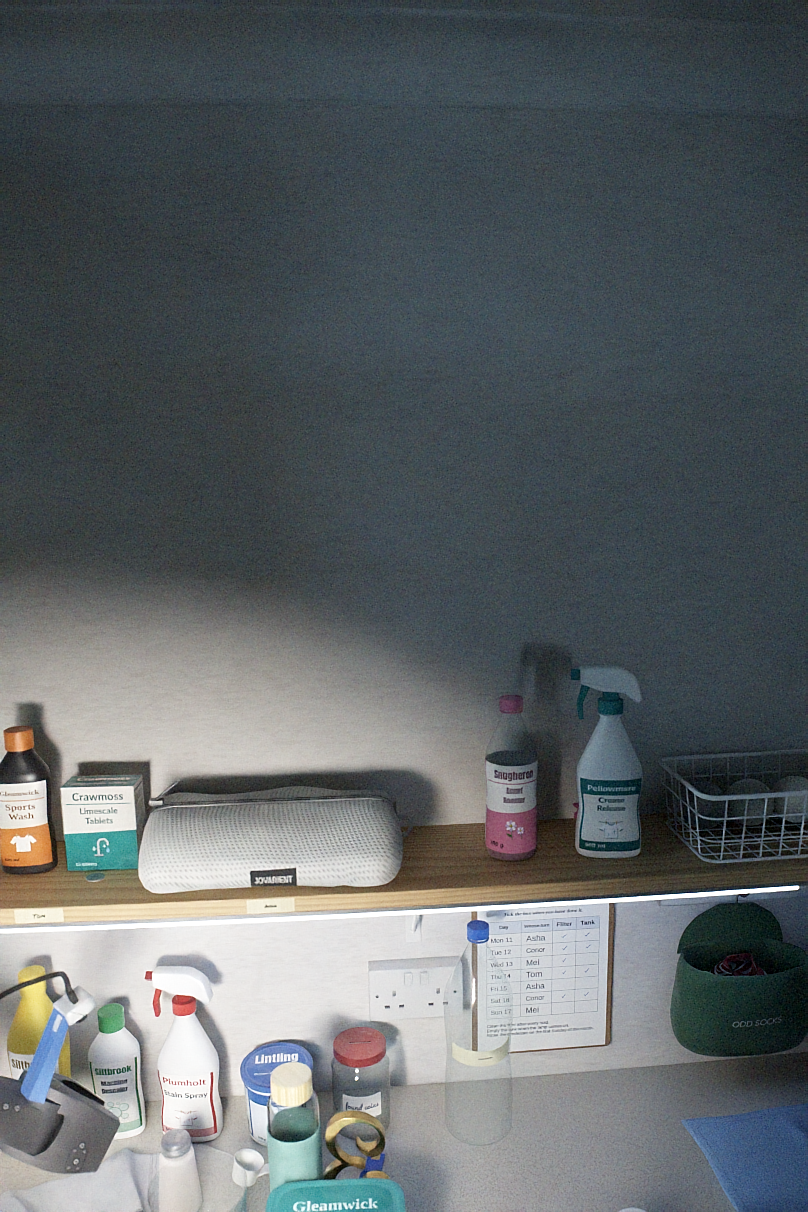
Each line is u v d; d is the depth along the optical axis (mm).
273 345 1226
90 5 1068
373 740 1311
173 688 1277
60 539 1237
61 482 1227
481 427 1264
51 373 1206
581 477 1285
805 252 1268
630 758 1181
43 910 1078
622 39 1156
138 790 1198
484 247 1231
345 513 1264
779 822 1310
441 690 1310
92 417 1219
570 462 1281
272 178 1196
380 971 1324
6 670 1255
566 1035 1391
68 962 1319
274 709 1293
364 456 1256
